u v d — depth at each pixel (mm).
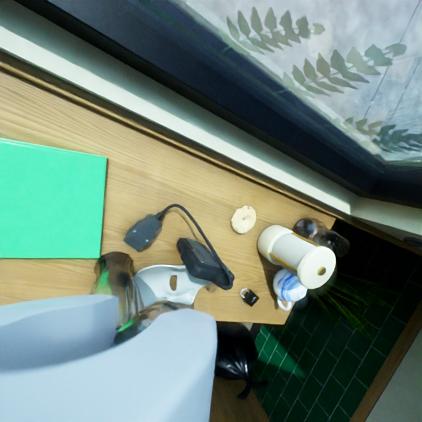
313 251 394
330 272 422
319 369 1391
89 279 394
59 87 294
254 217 478
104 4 235
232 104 318
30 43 257
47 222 334
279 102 345
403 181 444
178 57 275
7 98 285
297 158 431
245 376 1410
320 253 394
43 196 323
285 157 440
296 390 1481
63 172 323
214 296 516
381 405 1103
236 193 456
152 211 401
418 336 1055
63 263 370
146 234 388
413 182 429
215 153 404
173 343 70
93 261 387
